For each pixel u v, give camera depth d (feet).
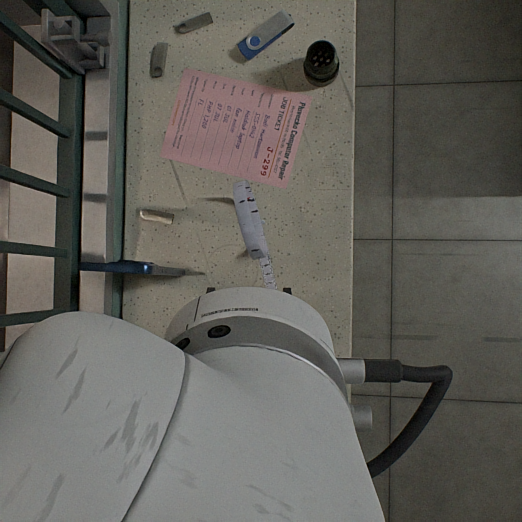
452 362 4.919
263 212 2.165
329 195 2.126
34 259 2.202
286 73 2.166
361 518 0.495
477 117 4.945
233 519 0.443
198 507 0.444
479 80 4.951
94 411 0.449
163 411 0.468
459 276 4.930
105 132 2.127
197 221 2.207
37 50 1.860
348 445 0.574
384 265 5.038
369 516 0.505
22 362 0.480
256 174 2.172
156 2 2.261
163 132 2.240
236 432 0.488
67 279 2.093
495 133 4.917
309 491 0.481
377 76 5.097
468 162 4.946
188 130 2.220
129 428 0.450
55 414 0.444
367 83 5.110
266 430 0.512
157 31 2.257
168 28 2.249
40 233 2.201
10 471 0.428
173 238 2.220
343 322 2.103
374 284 5.047
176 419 0.471
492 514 4.829
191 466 0.456
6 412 0.451
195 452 0.462
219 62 2.211
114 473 0.436
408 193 5.022
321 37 2.148
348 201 2.113
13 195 2.225
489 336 4.875
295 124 2.151
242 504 0.450
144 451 0.447
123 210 2.295
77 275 2.145
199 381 0.514
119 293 2.264
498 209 4.894
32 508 0.422
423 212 4.996
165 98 2.243
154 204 2.237
